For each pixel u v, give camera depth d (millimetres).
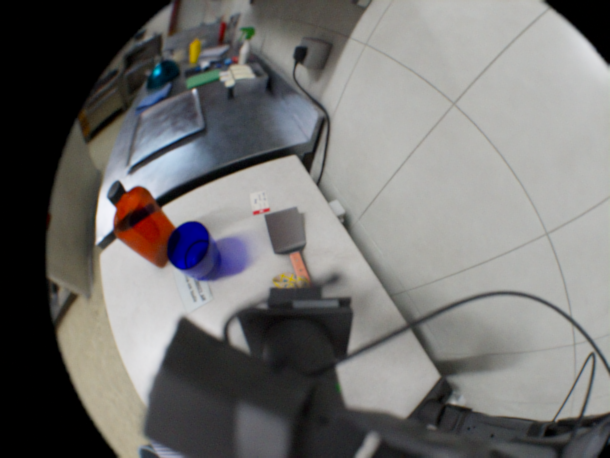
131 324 177
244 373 66
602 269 117
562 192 153
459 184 289
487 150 222
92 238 450
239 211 364
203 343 59
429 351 577
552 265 201
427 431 61
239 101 458
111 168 184
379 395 341
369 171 439
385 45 220
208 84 434
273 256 365
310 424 59
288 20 290
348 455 69
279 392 59
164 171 290
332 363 96
